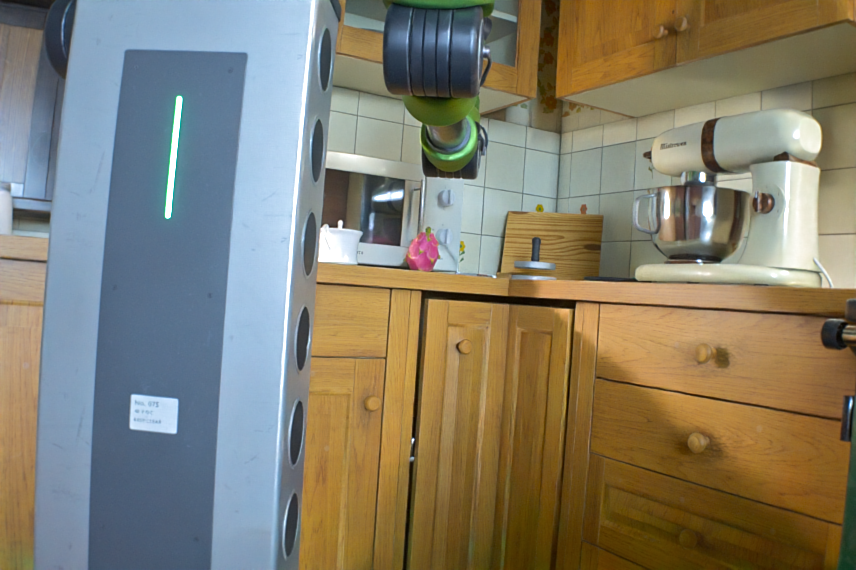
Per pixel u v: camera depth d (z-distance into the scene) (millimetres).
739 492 1186
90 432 687
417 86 932
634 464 1396
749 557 1156
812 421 1085
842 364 1052
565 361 1595
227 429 684
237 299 688
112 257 690
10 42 1824
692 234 1423
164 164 692
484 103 2272
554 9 2601
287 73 695
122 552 679
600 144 2420
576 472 1533
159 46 699
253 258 689
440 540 1698
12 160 1834
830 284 1287
